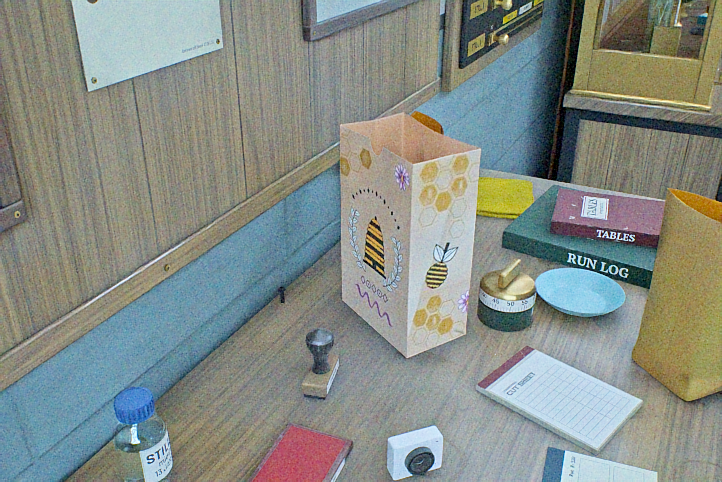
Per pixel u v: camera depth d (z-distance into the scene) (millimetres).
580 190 1231
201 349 884
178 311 825
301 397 793
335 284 1009
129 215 684
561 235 1079
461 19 1412
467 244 832
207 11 719
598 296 974
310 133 966
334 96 1005
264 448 723
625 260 1010
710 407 779
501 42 1565
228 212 824
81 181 621
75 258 634
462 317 883
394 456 669
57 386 680
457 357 858
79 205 625
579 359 855
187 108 727
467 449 722
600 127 2177
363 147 827
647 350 825
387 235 823
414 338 849
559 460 706
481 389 797
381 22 1090
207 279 864
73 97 594
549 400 776
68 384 692
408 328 836
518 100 2069
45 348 617
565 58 2211
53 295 620
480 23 1493
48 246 604
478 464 704
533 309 910
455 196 791
